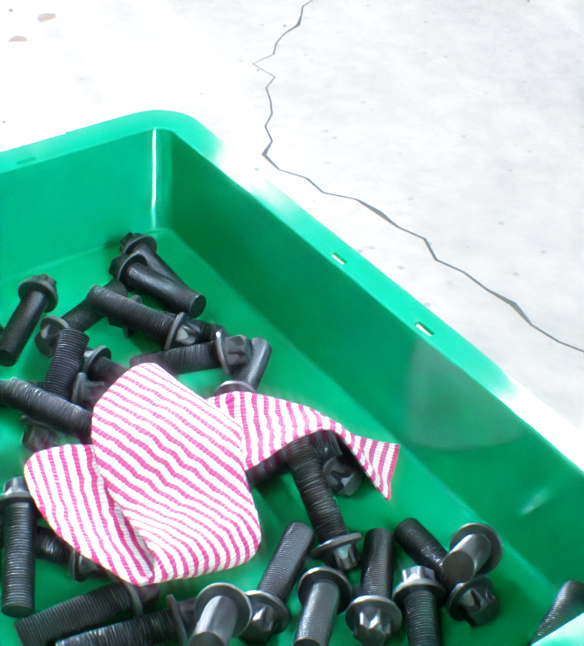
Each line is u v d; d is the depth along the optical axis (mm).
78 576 594
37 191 779
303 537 610
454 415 640
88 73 1044
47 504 593
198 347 709
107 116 984
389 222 881
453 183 923
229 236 784
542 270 838
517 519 621
